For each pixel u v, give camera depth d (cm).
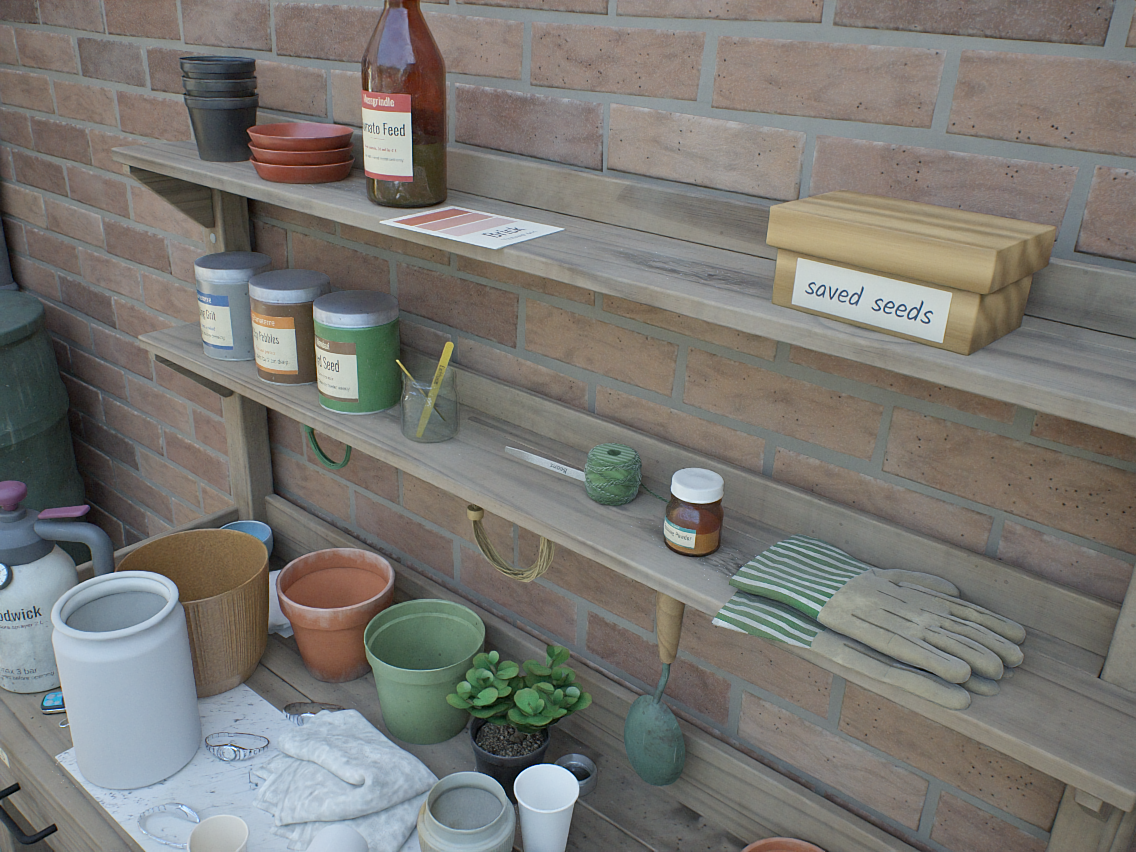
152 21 149.4
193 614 122.7
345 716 124.9
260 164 113.2
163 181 135.0
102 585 117.5
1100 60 71.8
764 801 109.0
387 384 119.8
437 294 125.3
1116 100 71.8
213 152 124.0
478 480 105.0
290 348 124.9
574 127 103.8
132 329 182.5
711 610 86.6
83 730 112.6
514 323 118.0
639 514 99.5
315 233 138.6
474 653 121.2
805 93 86.7
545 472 107.3
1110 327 73.2
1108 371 66.0
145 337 141.5
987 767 94.0
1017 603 84.0
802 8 84.7
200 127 122.8
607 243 93.3
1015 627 80.7
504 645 131.3
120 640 109.0
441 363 114.0
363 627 131.1
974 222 71.5
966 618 81.9
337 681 134.8
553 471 107.5
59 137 179.4
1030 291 76.1
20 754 120.9
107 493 212.0
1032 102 75.3
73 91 171.4
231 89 120.7
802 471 97.8
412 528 143.7
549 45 103.0
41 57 175.0
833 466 95.6
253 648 131.3
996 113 77.2
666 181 98.7
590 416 110.1
